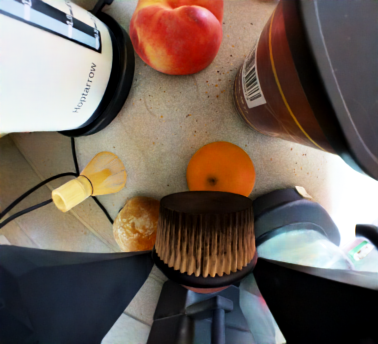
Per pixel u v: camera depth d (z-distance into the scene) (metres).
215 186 0.121
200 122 0.167
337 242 0.141
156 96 0.164
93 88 0.122
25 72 0.059
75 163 0.207
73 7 0.072
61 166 0.227
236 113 0.156
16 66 0.052
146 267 0.075
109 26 0.126
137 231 0.165
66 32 0.070
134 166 0.200
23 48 0.050
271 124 0.087
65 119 0.123
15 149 0.229
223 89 0.150
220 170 0.117
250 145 0.165
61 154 0.218
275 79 0.051
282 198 0.147
